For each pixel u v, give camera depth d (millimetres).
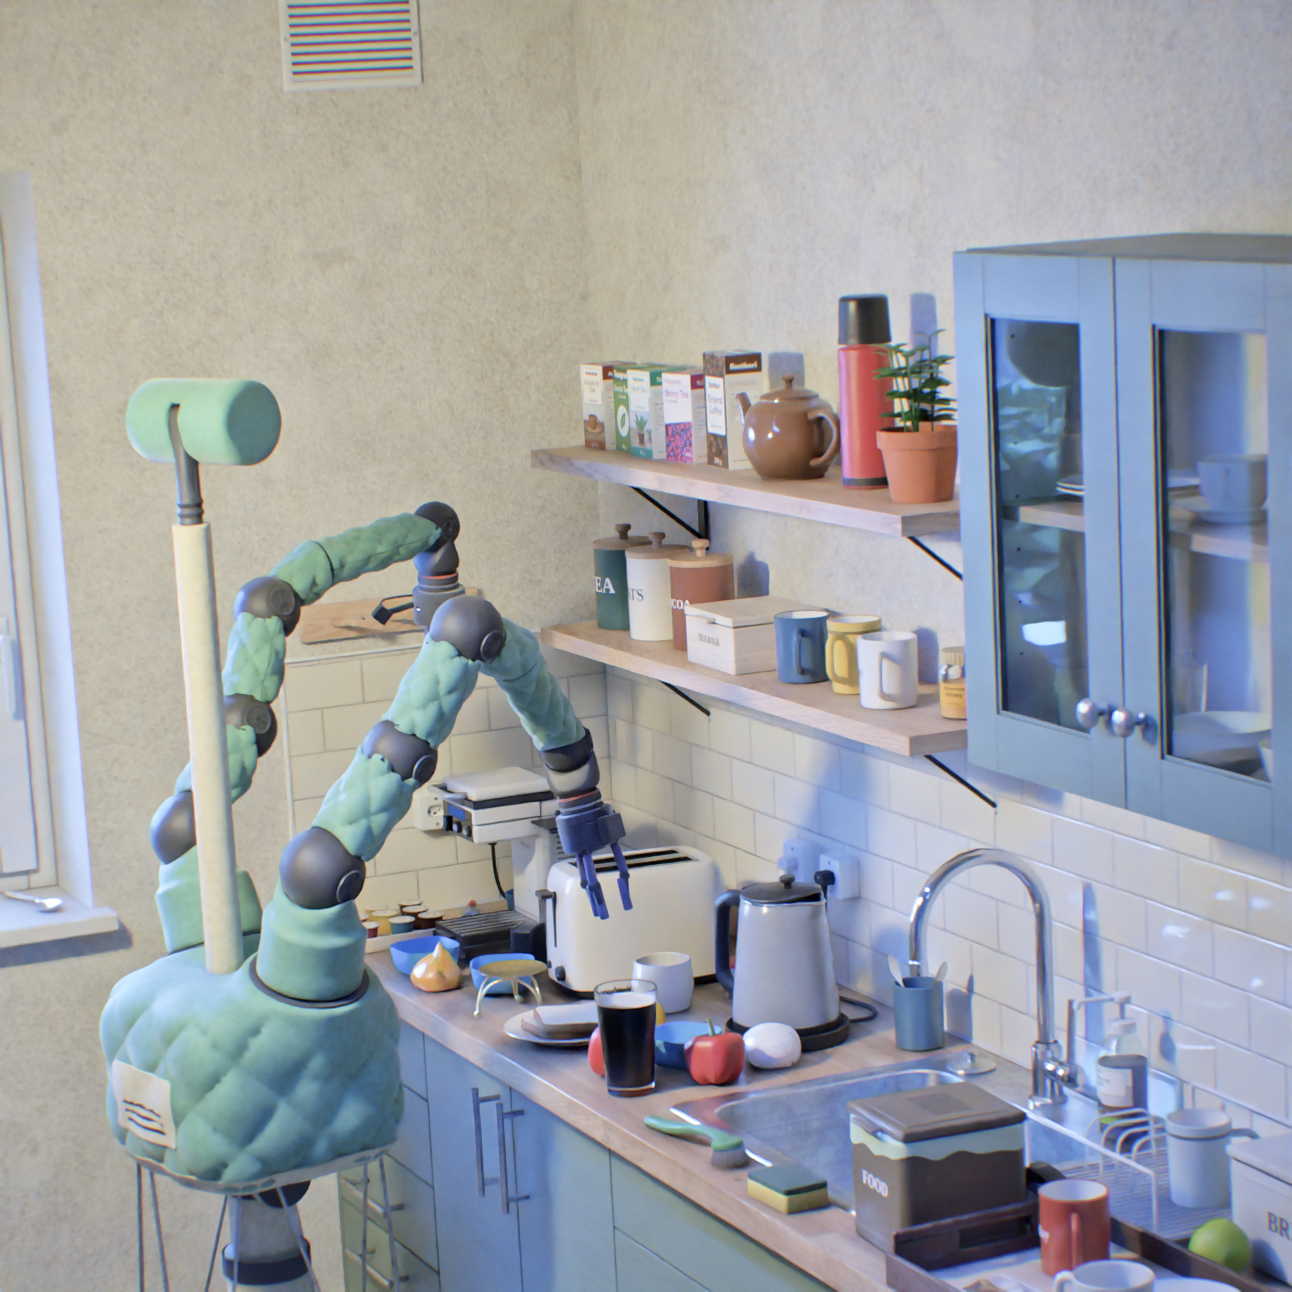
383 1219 5556
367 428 5573
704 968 5159
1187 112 4018
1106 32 4154
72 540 5398
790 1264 4133
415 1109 5339
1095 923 4430
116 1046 4659
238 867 4771
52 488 5399
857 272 4818
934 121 4565
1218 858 4144
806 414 4737
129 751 5492
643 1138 4418
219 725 4575
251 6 5381
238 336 5458
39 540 5518
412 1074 5331
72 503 5388
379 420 5579
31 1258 5560
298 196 5462
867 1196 3951
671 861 5189
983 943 4712
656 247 5423
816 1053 4765
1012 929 4632
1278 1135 3852
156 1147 4602
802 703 4652
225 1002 4521
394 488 5609
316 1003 4529
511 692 4647
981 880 4694
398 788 4488
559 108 5623
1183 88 4019
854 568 4941
